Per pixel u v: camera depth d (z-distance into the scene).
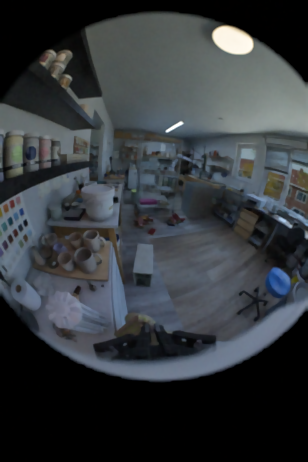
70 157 0.523
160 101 1.479
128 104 1.602
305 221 0.659
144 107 1.756
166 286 0.932
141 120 2.559
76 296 0.210
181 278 1.041
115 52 0.318
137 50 0.342
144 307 0.669
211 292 0.819
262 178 1.780
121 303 0.448
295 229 0.643
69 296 0.110
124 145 3.671
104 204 0.593
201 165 3.780
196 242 1.706
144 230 1.923
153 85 1.003
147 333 0.060
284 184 1.246
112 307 0.264
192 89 0.988
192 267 1.203
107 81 0.802
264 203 1.553
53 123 0.404
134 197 2.957
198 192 2.301
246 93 0.648
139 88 1.077
